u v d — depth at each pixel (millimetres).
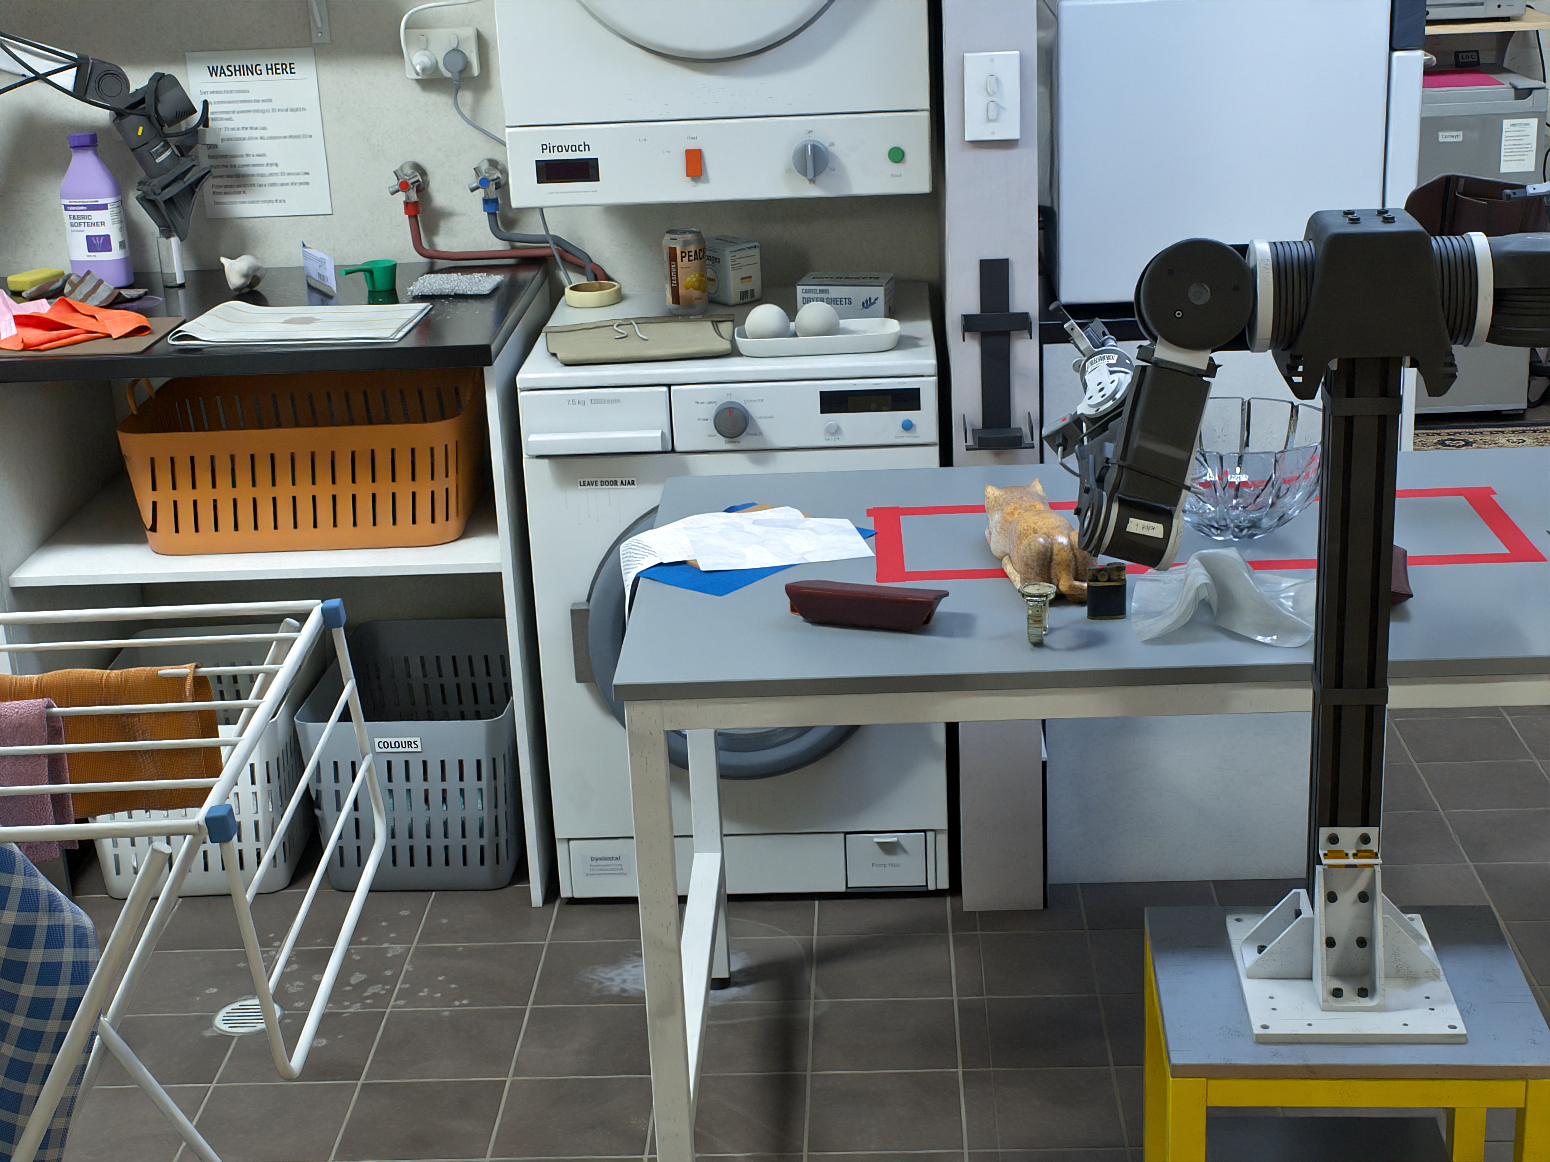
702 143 3226
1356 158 3195
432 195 3775
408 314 3397
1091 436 2284
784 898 3540
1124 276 3262
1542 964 3249
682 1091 2556
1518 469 2936
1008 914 3459
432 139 3745
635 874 3520
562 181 3251
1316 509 2820
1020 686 2371
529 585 3519
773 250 3784
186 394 3727
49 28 3708
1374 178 3203
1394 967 2277
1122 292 3270
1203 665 2358
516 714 3443
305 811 3773
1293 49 3149
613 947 3417
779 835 3489
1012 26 3036
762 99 3206
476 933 3479
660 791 2434
